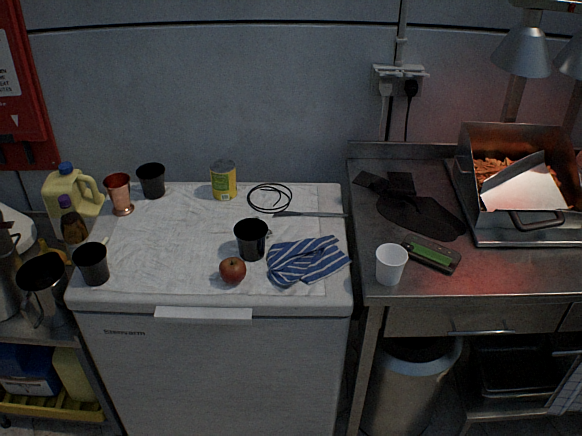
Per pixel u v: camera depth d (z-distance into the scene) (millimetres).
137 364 1439
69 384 1681
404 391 1586
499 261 1304
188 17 1441
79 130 1679
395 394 1608
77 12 1423
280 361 1413
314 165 1764
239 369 1441
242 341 1358
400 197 1493
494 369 1746
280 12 1432
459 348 1572
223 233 1446
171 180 1809
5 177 1802
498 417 1638
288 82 1571
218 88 1585
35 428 1832
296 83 1573
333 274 1328
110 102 1614
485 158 1548
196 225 1472
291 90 1588
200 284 1298
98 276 1265
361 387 1496
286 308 1265
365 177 1583
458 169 1516
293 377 1463
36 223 1817
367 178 1579
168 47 1499
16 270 1460
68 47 1492
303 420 1624
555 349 1699
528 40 1135
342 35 1473
